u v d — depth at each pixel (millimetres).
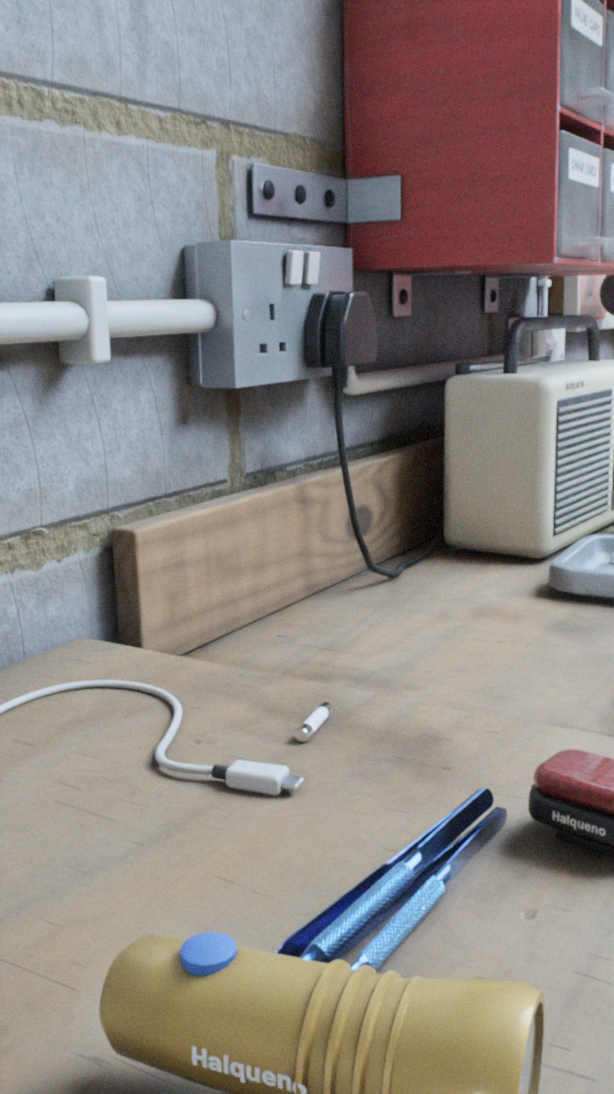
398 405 903
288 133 719
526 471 824
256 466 727
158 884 330
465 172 736
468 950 292
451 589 774
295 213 726
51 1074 247
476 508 856
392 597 757
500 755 419
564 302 1177
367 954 279
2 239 515
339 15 760
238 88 666
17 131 516
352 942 294
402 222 768
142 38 585
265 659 631
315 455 793
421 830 360
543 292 1166
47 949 296
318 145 753
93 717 466
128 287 597
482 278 1032
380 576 815
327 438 805
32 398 544
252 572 694
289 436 759
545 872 332
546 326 885
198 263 629
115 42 567
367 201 775
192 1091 241
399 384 855
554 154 702
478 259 744
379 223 777
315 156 751
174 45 609
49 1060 251
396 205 764
